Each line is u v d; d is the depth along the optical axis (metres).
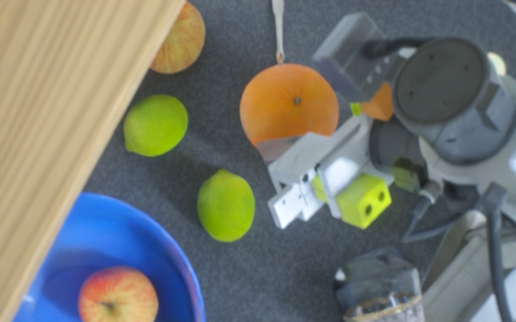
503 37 0.995
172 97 0.946
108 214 0.904
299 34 0.992
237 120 0.977
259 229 0.959
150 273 0.928
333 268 0.954
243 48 0.989
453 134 0.499
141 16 0.424
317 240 0.959
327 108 0.700
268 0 0.997
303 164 0.616
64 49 0.421
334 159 0.611
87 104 0.417
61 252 0.936
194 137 0.973
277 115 0.690
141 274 0.905
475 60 0.501
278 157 0.640
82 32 0.422
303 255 0.956
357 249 0.958
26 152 0.413
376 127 0.623
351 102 0.600
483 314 1.610
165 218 0.960
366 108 0.613
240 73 0.984
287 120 0.690
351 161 0.621
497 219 0.500
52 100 0.417
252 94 0.704
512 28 0.997
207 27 0.992
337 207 0.622
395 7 0.999
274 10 0.986
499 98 0.488
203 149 0.971
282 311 0.947
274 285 0.951
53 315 0.937
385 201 0.623
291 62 0.987
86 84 0.418
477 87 0.492
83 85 0.418
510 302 1.614
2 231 0.408
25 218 0.409
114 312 0.873
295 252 0.956
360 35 0.583
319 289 0.951
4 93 0.417
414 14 0.998
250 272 0.952
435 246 0.959
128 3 0.425
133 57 0.421
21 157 0.413
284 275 0.953
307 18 0.995
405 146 0.605
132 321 0.867
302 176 0.607
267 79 0.702
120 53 0.421
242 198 0.913
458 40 0.515
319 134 0.701
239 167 0.969
